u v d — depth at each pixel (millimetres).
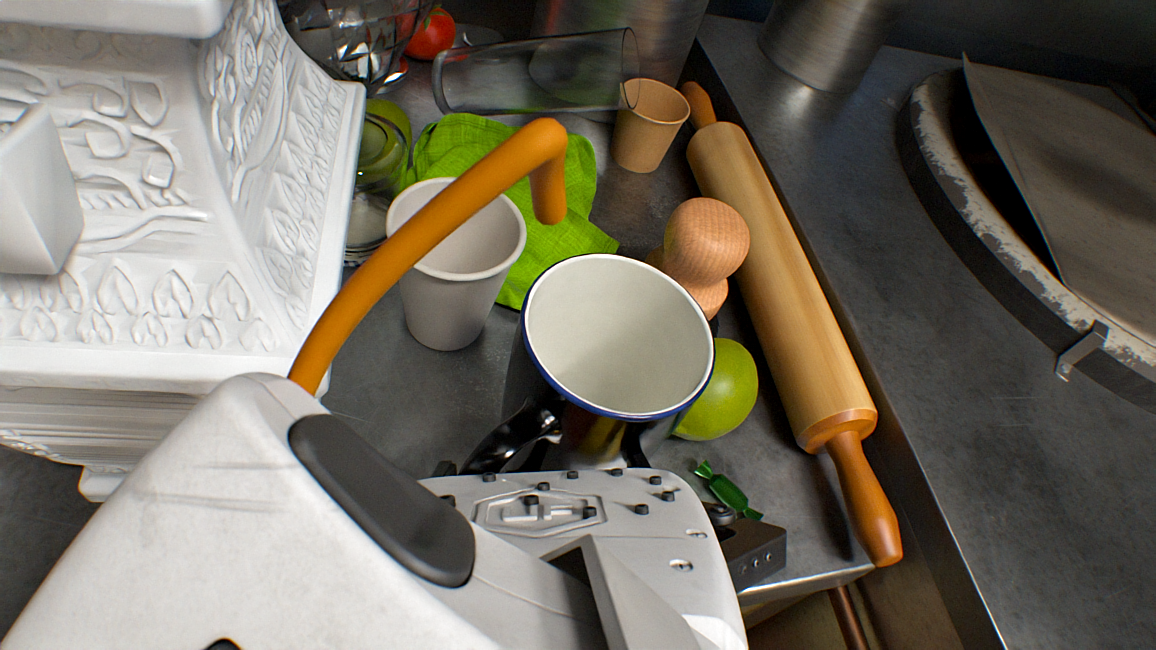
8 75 150
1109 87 1010
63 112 159
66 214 171
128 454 275
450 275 352
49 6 126
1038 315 495
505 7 745
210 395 84
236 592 76
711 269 408
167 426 249
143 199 181
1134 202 633
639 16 536
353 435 98
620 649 72
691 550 159
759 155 573
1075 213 583
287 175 232
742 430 442
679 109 571
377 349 420
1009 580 361
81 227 180
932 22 854
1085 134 702
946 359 463
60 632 80
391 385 407
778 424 452
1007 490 402
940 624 379
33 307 188
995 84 713
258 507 78
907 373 446
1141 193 651
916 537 400
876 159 609
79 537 84
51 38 143
